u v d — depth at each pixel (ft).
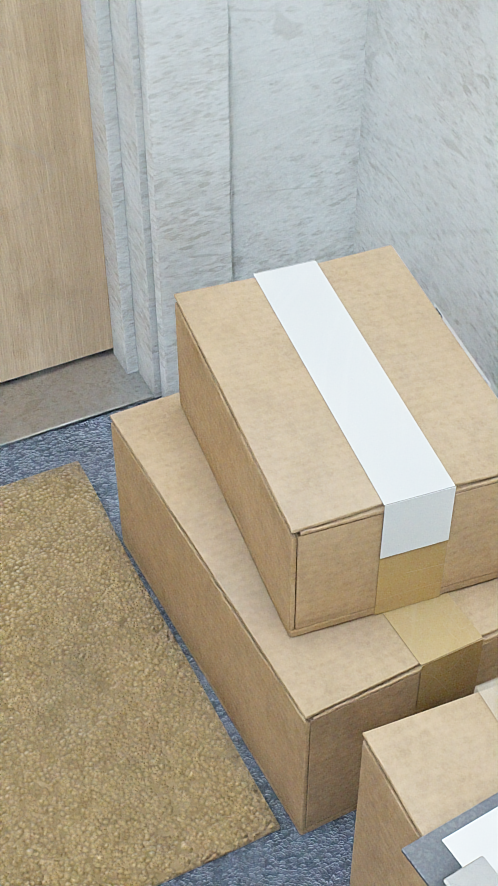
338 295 3.384
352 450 3.025
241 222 4.061
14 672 3.641
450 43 3.439
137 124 3.686
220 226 3.969
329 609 3.098
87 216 4.117
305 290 3.393
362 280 3.423
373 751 2.743
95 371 4.438
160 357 4.239
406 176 3.862
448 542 3.079
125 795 3.392
